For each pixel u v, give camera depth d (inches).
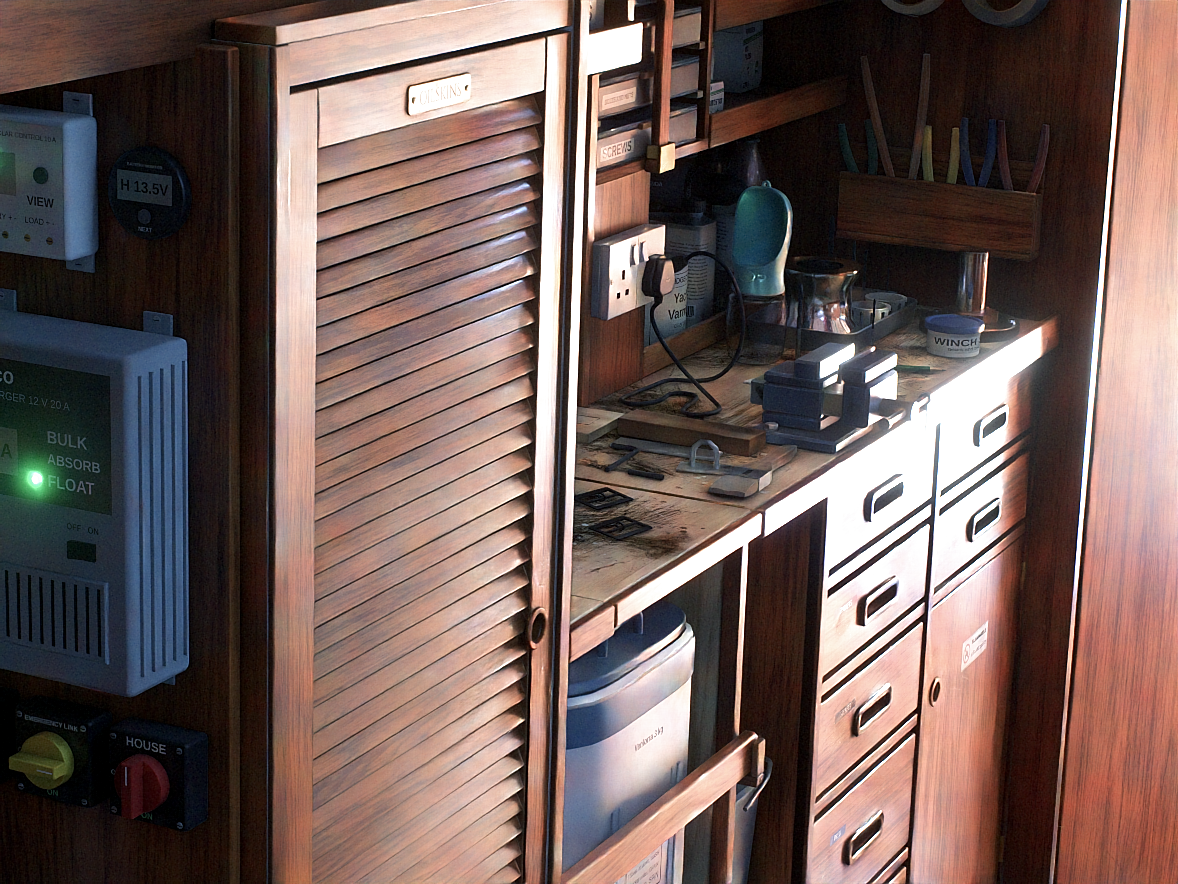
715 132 134.83
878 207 148.84
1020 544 149.91
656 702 109.79
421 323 86.68
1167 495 154.99
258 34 76.26
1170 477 154.80
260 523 79.86
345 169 81.01
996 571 146.70
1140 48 144.60
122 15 73.23
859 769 131.68
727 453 121.19
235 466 79.31
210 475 79.44
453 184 87.11
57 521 78.47
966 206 146.64
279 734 81.67
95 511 77.78
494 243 90.26
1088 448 148.81
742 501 114.43
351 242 82.14
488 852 96.09
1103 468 150.53
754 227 136.74
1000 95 145.90
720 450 121.30
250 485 79.72
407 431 86.95
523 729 97.18
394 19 81.48
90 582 78.28
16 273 80.89
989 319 143.73
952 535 139.08
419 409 87.20
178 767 80.81
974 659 145.46
